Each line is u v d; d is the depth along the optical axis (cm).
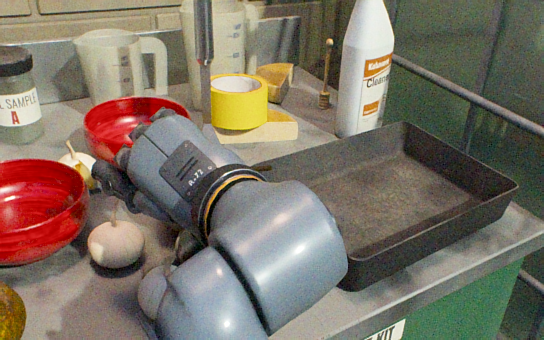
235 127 79.7
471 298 69.8
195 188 40.4
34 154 75.4
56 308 52.7
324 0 119.2
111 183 46.2
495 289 72.9
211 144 42.2
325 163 75.3
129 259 56.5
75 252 59.5
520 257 70.7
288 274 31.3
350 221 68.3
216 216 35.8
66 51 86.4
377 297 57.9
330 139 87.3
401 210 71.4
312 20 119.3
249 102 78.5
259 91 79.2
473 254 65.7
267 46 107.3
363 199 72.7
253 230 31.5
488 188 73.3
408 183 77.2
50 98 88.3
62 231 55.0
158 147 42.4
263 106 81.0
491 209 67.6
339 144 75.8
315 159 73.9
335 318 54.8
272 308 31.4
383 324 58.1
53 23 90.1
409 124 82.3
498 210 69.3
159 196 41.8
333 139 87.4
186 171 40.9
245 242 31.2
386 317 57.8
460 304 68.8
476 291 69.7
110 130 78.1
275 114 86.4
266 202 32.8
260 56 107.4
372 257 55.0
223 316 30.1
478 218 66.7
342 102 84.6
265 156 80.8
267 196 33.3
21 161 62.4
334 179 76.3
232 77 84.6
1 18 86.1
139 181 42.7
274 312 31.6
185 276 30.9
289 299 31.9
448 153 77.5
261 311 31.6
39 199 63.7
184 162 41.3
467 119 93.7
